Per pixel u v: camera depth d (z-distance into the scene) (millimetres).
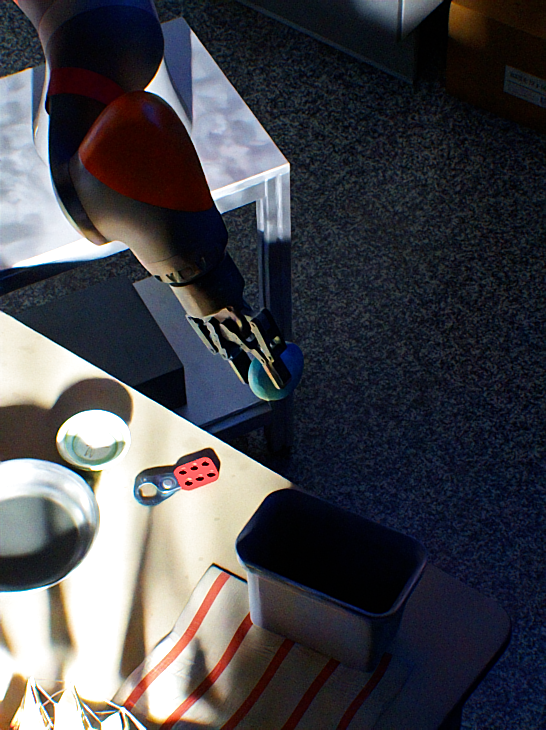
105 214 2188
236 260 3888
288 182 3082
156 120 2161
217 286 2258
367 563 2440
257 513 2421
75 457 2645
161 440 2673
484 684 3281
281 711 2409
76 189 2194
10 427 2692
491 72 4059
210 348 2374
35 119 3093
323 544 2458
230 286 2267
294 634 2443
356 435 3612
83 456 2647
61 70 2254
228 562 2548
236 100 3144
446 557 3441
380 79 4207
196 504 2606
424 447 3592
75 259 2983
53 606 2510
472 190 3997
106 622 2494
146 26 2270
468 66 4084
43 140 3048
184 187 2188
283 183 3078
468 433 3610
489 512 3499
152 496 2615
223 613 2498
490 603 2502
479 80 4093
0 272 2926
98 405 2713
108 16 2248
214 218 2236
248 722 2400
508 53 3998
